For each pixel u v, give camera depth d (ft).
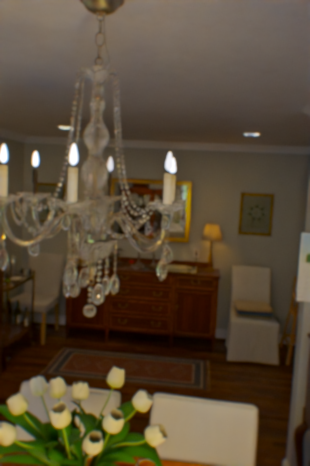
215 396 13.893
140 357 16.618
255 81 7.253
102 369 15.414
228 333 17.792
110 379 5.327
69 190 3.480
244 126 12.686
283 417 12.806
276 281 18.604
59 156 19.211
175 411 6.722
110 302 17.795
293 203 18.270
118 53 6.038
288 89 7.718
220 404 6.673
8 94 9.504
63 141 19.061
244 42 5.320
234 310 17.369
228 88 7.864
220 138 16.173
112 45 5.694
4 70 7.339
